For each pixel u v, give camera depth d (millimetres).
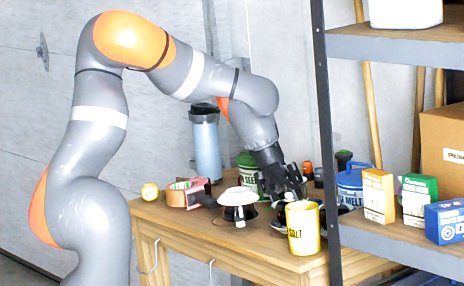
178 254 3689
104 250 2124
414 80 2631
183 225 2633
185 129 3459
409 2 2019
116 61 2229
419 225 2128
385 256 2106
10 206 4840
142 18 2213
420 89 2550
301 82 2996
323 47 2109
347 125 2877
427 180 2083
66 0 3924
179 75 2304
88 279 2145
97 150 2188
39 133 4397
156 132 3615
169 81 2304
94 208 2108
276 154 2466
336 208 2194
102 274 2143
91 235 2110
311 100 2978
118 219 2131
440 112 2269
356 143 2864
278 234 2493
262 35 3092
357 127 2846
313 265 2295
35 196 2192
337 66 2855
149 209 2799
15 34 4358
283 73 3053
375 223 2184
